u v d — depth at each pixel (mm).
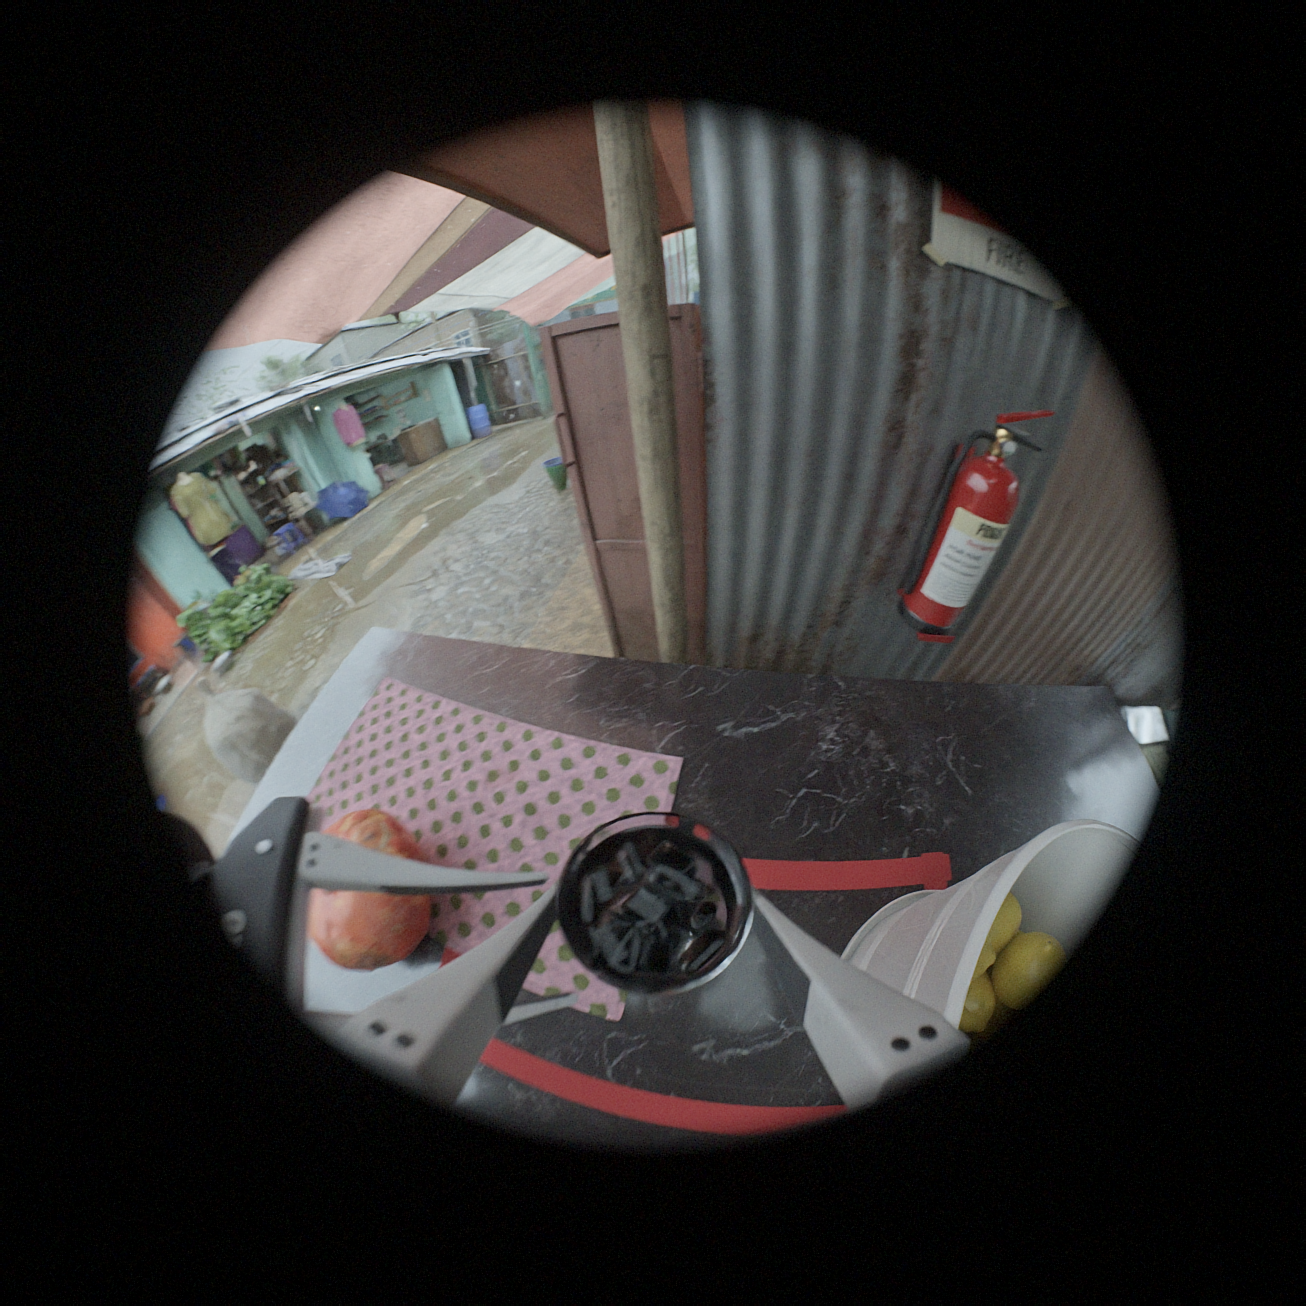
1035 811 238
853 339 399
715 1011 186
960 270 246
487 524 2742
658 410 542
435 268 1524
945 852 247
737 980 205
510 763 388
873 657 927
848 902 240
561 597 1827
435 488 4089
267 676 1618
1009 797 263
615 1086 135
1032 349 273
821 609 847
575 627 1644
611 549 989
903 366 401
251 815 294
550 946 235
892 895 233
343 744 406
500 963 65
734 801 340
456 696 475
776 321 412
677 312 501
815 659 975
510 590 1952
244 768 865
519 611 1798
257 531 4146
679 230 1203
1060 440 350
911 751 343
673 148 503
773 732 395
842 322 387
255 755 921
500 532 2577
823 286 348
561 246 2130
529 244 1848
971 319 294
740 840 308
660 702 444
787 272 349
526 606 1823
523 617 1757
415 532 2956
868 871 258
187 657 1883
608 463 793
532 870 292
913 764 331
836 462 571
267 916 53
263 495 3542
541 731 420
